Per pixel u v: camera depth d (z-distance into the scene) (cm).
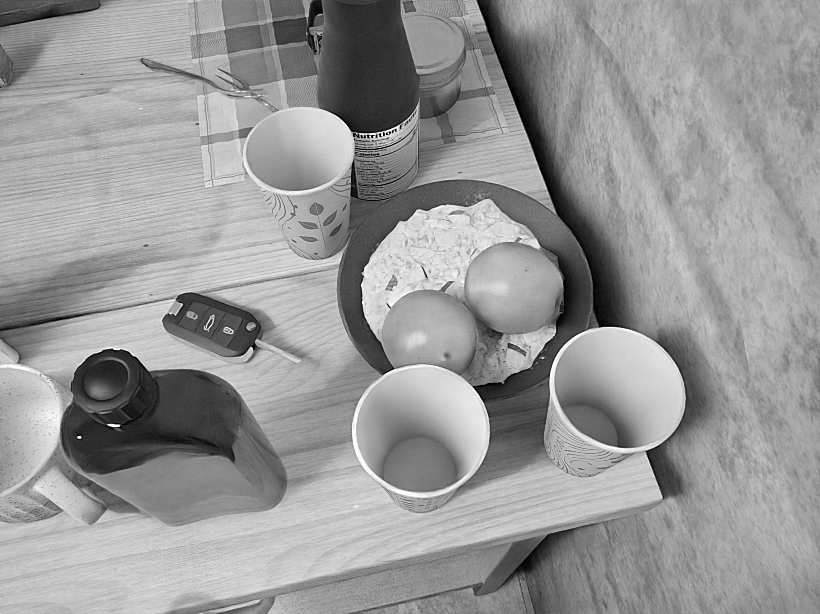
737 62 38.5
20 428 52.0
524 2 70.9
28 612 47.2
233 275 58.8
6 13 70.9
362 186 59.8
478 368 51.1
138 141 65.5
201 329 54.8
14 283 58.7
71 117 66.9
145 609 47.2
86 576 48.2
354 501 50.3
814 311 36.0
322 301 57.6
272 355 55.5
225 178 63.3
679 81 44.5
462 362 46.4
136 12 73.3
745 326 42.2
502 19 79.1
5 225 61.3
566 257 54.4
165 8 73.5
